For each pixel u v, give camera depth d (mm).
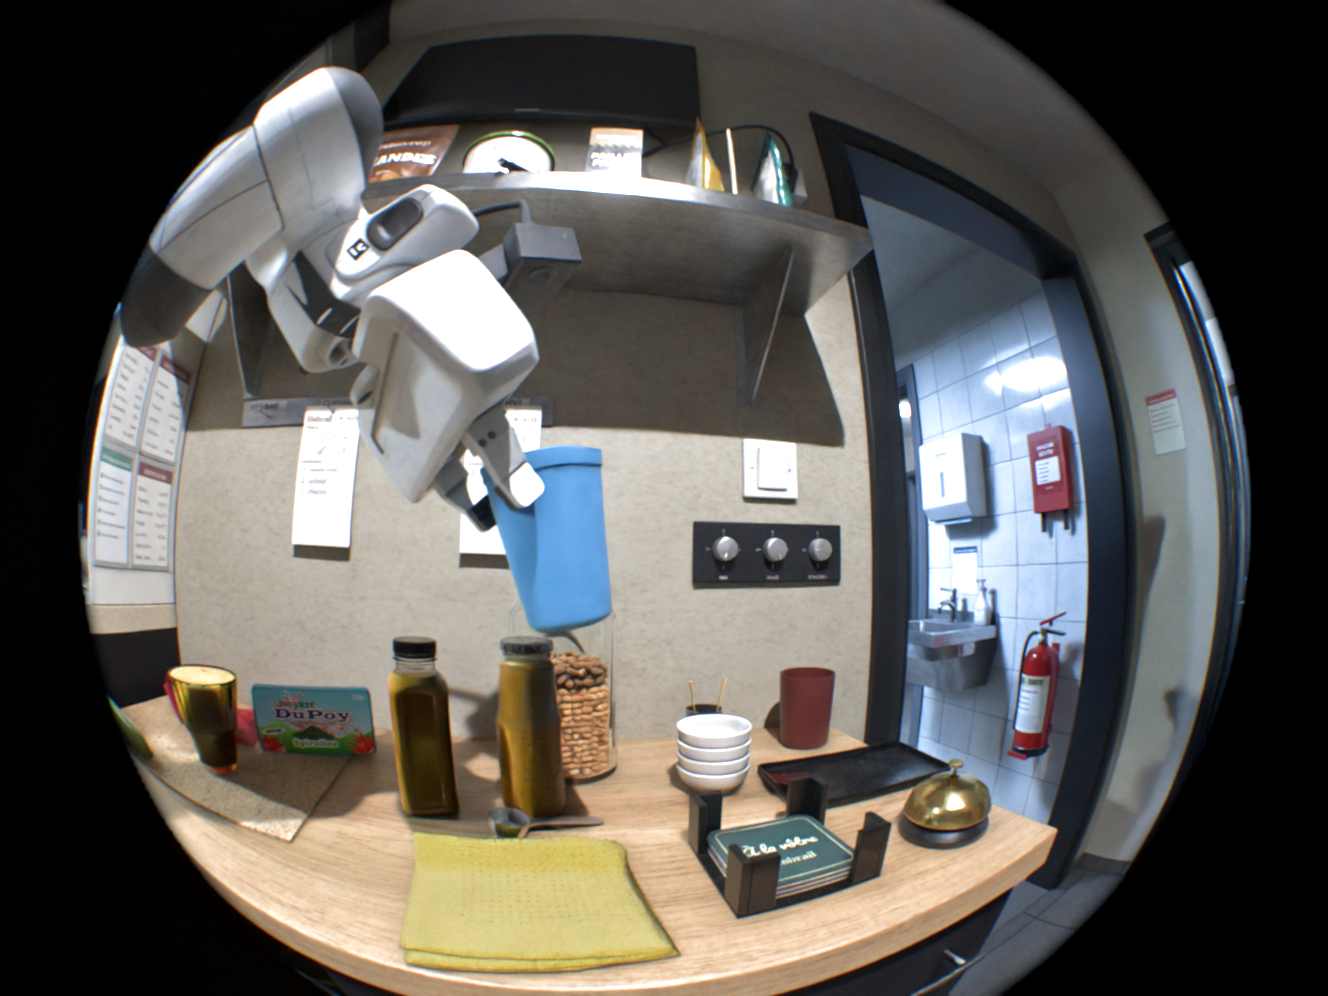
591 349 663
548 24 725
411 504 593
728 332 709
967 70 696
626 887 271
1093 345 993
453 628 590
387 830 303
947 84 806
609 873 288
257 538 535
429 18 586
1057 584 1350
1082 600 1224
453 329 171
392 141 521
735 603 670
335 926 155
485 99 611
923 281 2012
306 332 198
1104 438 998
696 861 316
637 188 464
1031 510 1500
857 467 732
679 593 655
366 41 502
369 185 401
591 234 535
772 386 715
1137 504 966
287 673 527
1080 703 1008
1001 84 678
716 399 693
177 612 479
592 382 659
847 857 279
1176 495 822
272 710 381
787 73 840
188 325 448
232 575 518
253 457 542
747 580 667
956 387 1907
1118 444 953
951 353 1920
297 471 559
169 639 444
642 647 638
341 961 130
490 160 481
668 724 634
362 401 237
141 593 376
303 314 194
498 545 597
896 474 731
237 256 141
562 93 641
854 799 394
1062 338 1120
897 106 921
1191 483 748
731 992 178
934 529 2076
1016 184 1015
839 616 701
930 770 435
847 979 217
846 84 885
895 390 763
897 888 242
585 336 663
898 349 2317
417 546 590
